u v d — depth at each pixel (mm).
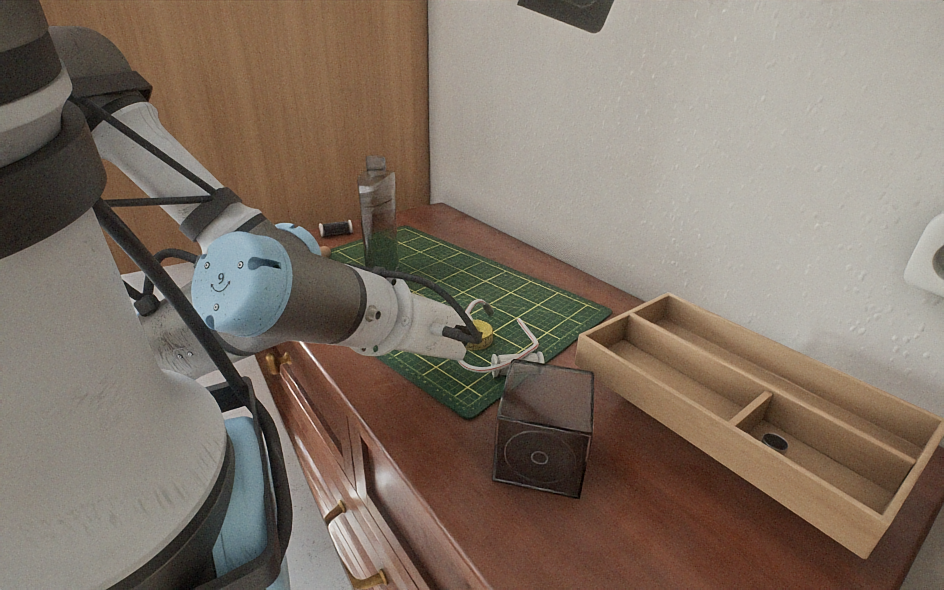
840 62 462
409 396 516
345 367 555
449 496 408
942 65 409
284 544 194
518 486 419
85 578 135
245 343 314
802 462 375
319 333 330
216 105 790
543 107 775
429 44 970
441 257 816
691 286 651
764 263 568
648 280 704
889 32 430
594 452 455
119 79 382
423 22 946
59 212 100
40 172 95
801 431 392
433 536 459
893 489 350
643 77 626
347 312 339
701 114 580
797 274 543
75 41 365
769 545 378
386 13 897
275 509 229
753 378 414
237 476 188
